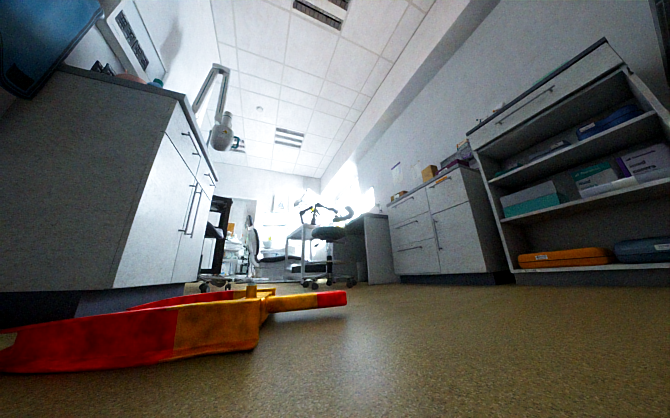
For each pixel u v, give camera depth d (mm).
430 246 1454
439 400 163
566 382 169
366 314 548
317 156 4437
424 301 708
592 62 749
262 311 416
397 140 2651
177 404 165
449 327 374
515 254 1056
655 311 344
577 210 902
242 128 3435
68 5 536
